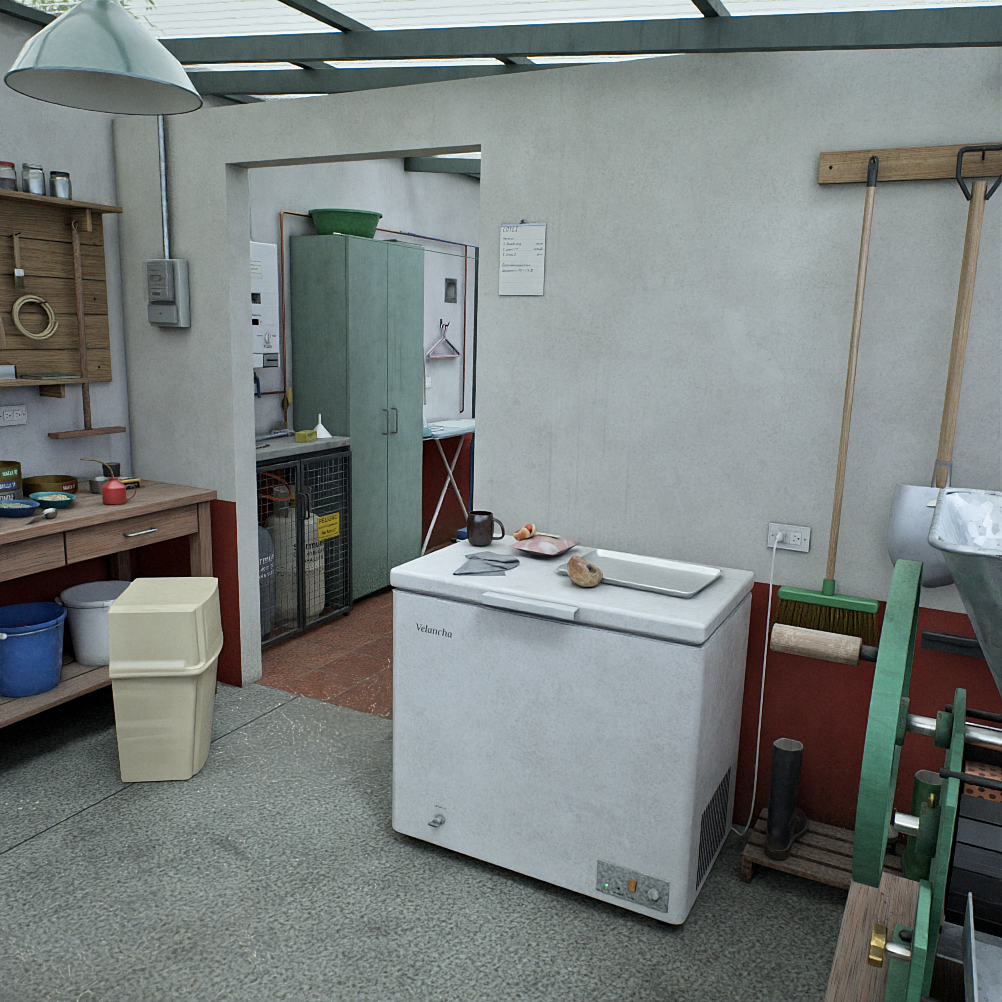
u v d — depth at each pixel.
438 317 5.911
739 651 2.503
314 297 4.548
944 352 2.339
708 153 2.531
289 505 4.494
